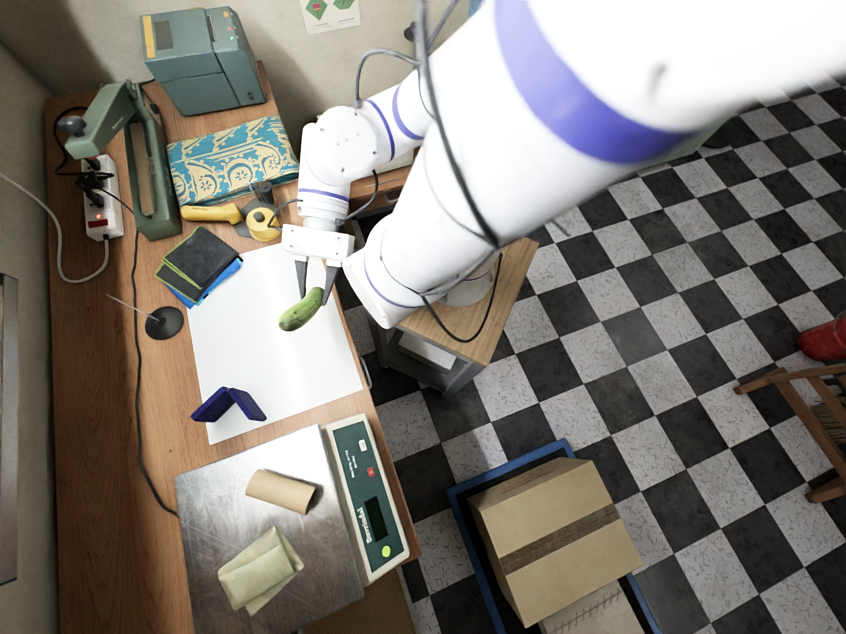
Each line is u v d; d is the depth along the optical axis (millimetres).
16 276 747
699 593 1318
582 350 1634
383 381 1529
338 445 628
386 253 444
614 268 1804
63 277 787
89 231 801
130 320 768
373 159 524
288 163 899
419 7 143
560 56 117
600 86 116
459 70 177
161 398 715
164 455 679
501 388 1549
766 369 1655
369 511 603
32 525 618
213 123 980
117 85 820
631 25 83
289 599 518
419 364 1412
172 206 838
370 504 610
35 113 966
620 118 123
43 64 1002
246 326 778
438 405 1506
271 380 740
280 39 1158
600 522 1046
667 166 2076
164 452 680
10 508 469
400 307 558
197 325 772
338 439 633
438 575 1289
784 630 1293
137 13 977
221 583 495
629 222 1913
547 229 1865
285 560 514
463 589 1279
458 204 228
